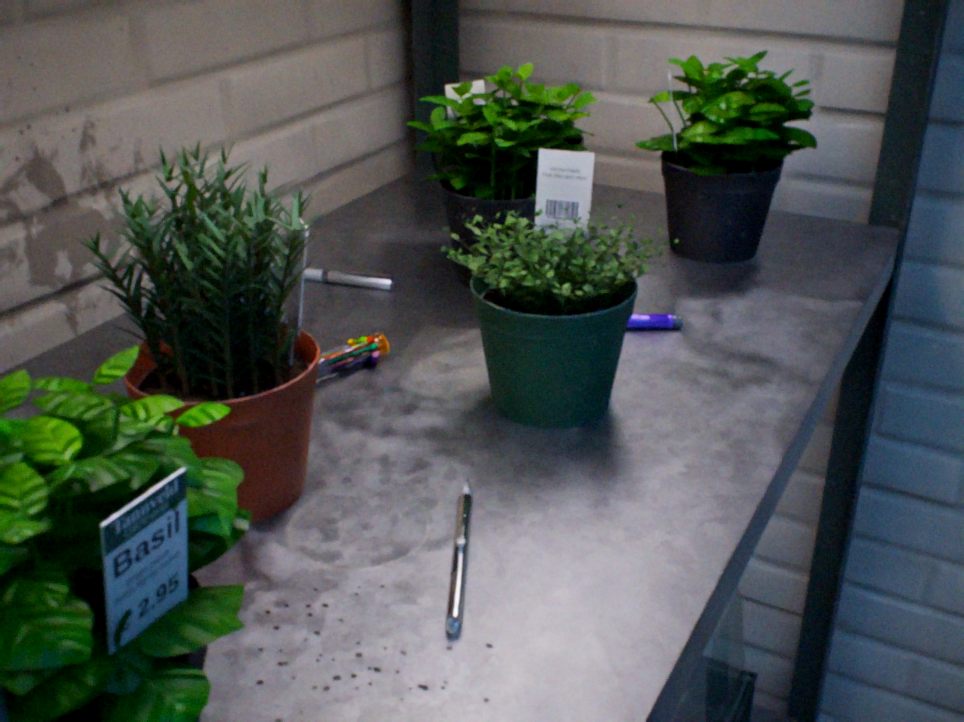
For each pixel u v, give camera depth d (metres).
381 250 0.911
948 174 0.947
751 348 0.734
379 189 1.065
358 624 0.482
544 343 0.602
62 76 0.729
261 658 0.462
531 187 0.824
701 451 0.613
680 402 0.666
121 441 0.347
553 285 0.594
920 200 0.970
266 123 0.931
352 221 0.979
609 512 0.559
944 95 0.923
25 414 0.658
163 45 0.804
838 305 0.799
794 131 0.828
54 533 0.325
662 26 1.020
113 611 0.319
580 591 0.501
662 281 0.844
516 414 0.640
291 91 0.950
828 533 1.111
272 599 0.498
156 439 0.364
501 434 0.632
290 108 0.954
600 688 0.445
